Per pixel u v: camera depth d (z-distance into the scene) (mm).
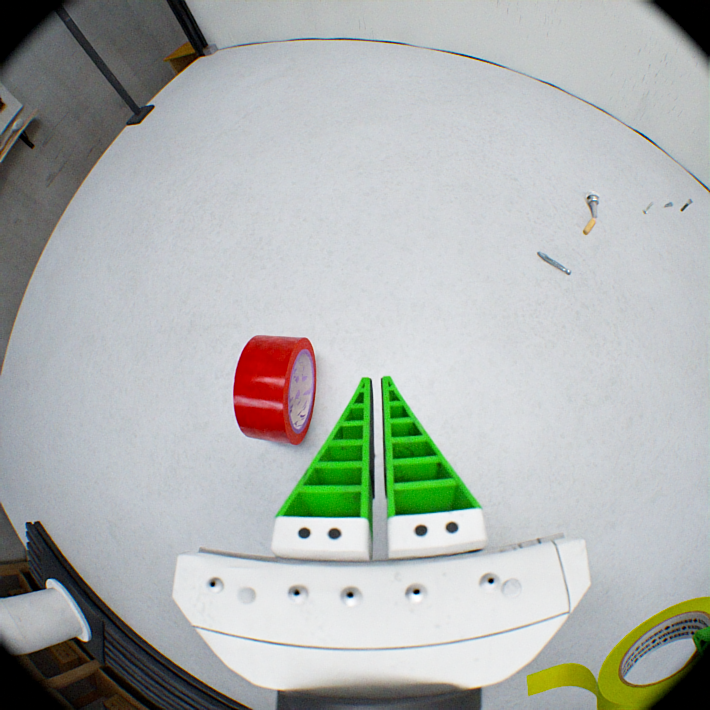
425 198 356
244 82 471
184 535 309
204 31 478
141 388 353
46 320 416
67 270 430
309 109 418
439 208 351
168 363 354
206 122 451
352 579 80
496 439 294
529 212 337
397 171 369
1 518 930
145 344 365
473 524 93
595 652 203
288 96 435
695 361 268
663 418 265
